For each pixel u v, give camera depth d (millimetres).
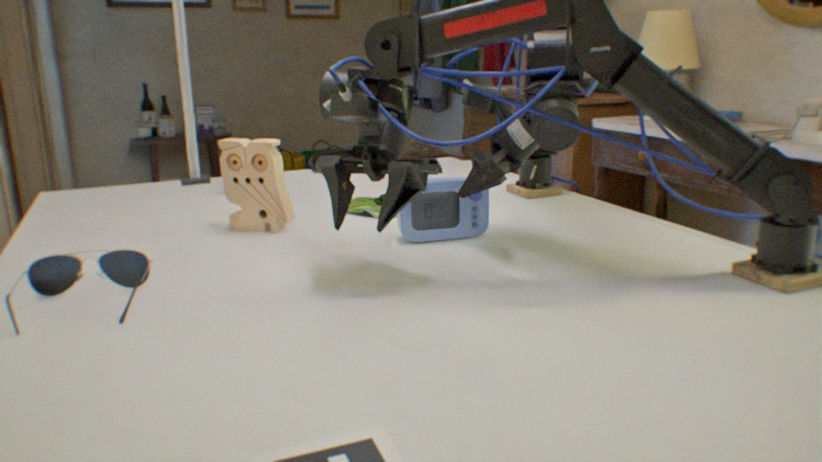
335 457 468
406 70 874
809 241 770
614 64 750
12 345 655
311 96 4257
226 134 3850
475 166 928
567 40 751
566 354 620
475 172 947
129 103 3814
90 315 728
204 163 4064
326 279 833
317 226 1084
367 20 4307
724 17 2030
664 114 767
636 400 538
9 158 2350
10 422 518
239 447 481
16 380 585
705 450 470
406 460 464
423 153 3710
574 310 724
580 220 1098
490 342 648
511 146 926
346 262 898
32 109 2418
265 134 4184
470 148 2903
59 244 1002
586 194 2304
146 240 1017
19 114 2404
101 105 3755
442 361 610
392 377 581
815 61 1783
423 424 508
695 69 2154
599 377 576
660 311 717
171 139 3664
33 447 484
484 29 786
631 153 1980
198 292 794
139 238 1029
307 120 4280
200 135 3821
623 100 2270
